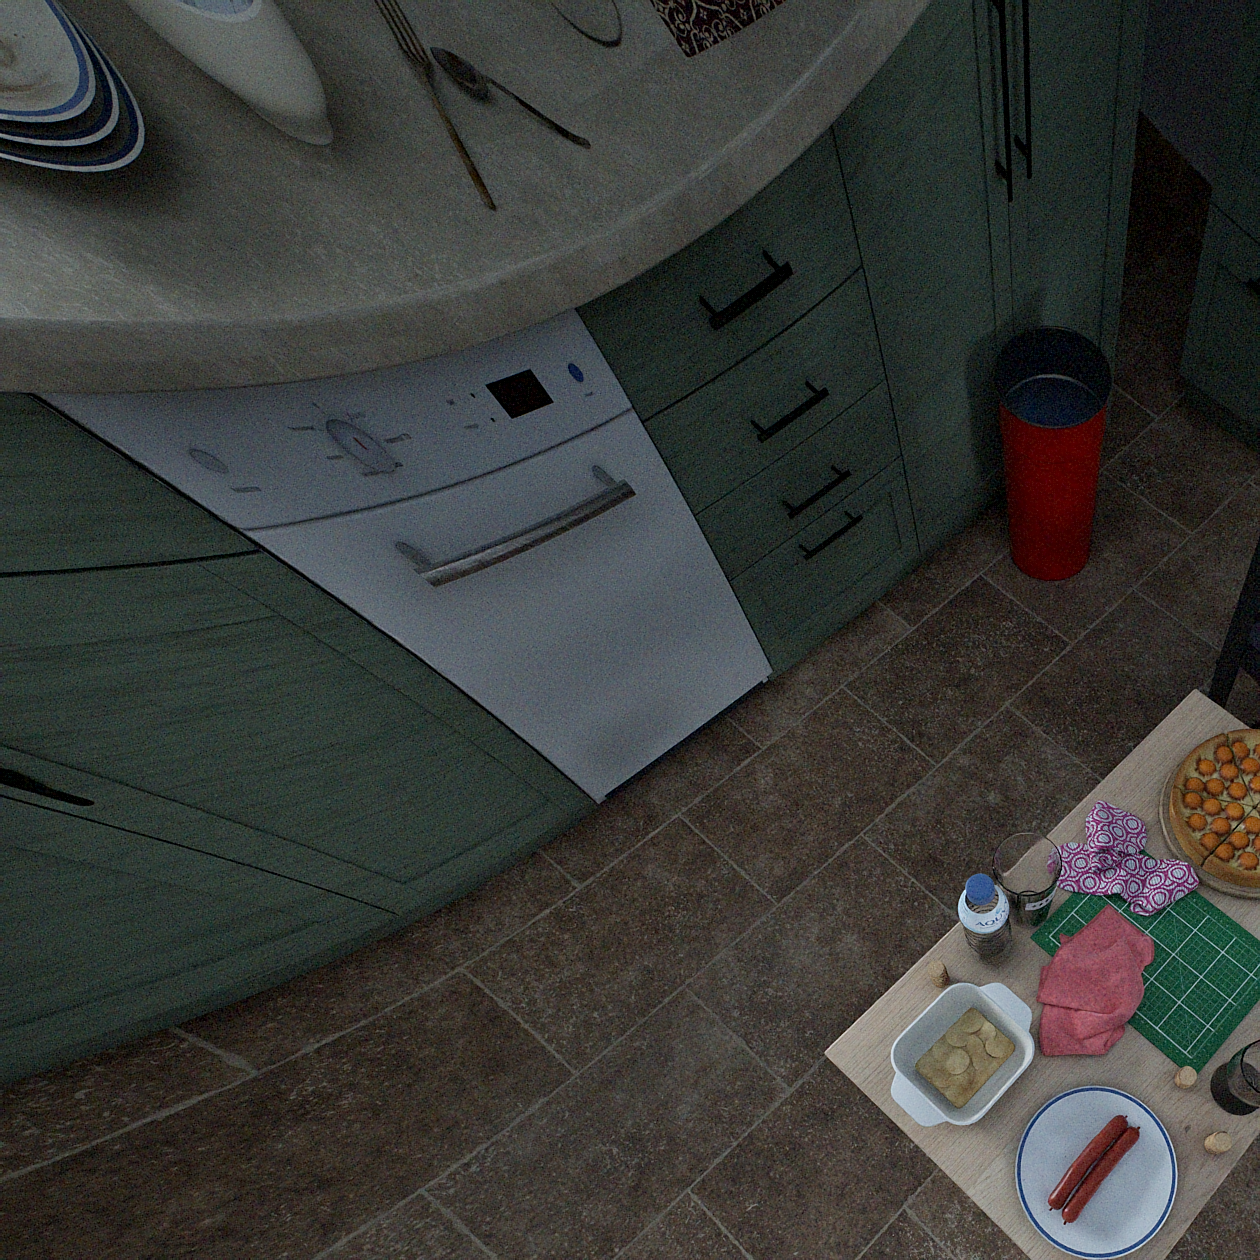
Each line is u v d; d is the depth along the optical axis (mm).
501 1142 1753
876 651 2276
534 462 1456
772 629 2028
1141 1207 894
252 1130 1768
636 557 1639
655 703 1880
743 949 1929
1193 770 1092
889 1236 1700
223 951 1715
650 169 1408
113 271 1231
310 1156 1748
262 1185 1733
